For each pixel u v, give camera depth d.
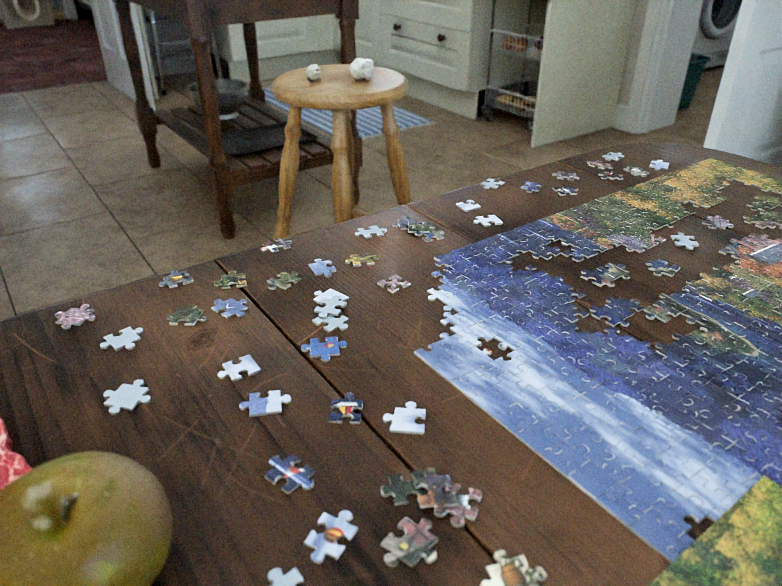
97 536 0.229
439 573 0.272
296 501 0.304
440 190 2.573
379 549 0.282
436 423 0.349
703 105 3.627
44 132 3.209
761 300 0.452
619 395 0.366
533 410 0.355
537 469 0.321
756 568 0.270
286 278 0.478
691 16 3.016
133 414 0.355
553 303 0.449
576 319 0.432
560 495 0.307
